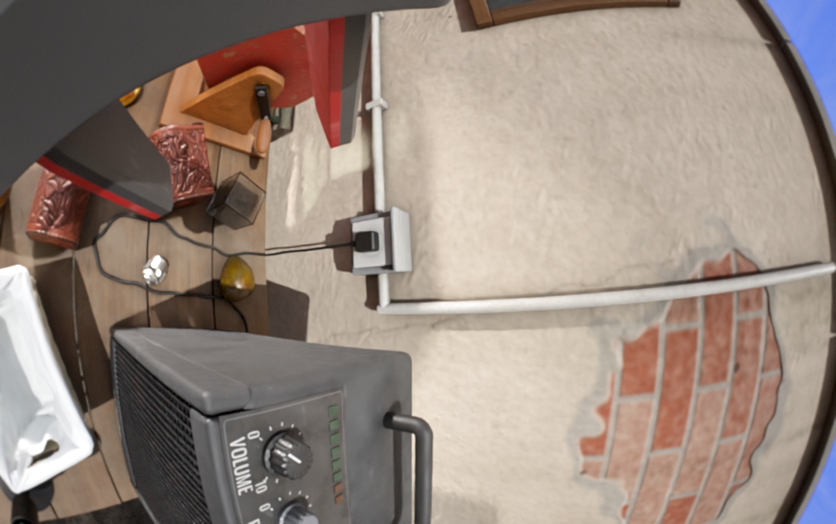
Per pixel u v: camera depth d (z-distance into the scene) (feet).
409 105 1.860
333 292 2.076
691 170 1.047
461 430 1.594
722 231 0.957
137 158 0.194
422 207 1.785
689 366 1.014
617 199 1.266
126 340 0.766
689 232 1.063
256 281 2.012
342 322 2.029
